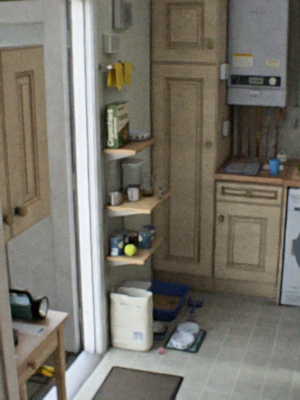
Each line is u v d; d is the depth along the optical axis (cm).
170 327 377.3
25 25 302.4
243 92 399.7
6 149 185.0
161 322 373.7
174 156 398.4
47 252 334.4
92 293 335.3
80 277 335.6
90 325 341.2
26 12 297.4
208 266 412.5
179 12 370.6
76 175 318.5
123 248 342.7
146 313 342.1
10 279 238.1
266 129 416.8
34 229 333.7
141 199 338.8
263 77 392.5
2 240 152.6
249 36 388.1
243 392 308.3
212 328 375.4
